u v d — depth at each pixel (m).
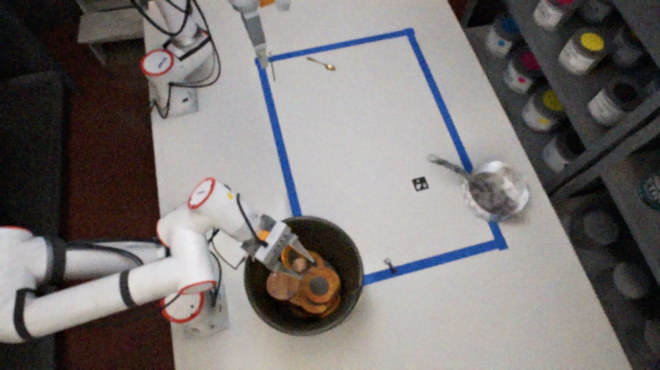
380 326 1.261
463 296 1.292
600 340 1.231
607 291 1.438
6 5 1.895
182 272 0.824
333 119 1.565
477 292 1.297
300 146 1.520
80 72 2.583
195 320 1.084
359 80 1.637
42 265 0.877
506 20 1.838
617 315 1.447
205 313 1.113
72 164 2.318
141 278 0.818
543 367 1.205
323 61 1.678
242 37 1.738
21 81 2.290
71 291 0.814
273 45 1.717
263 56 1.025
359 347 1.237
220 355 1.235
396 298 1.294
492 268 1.326
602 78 1.403
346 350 1.235
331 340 1.247
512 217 1.395
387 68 1.658
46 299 0.808
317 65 1.670
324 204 1.426
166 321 1.964
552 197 1.549
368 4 1.802
